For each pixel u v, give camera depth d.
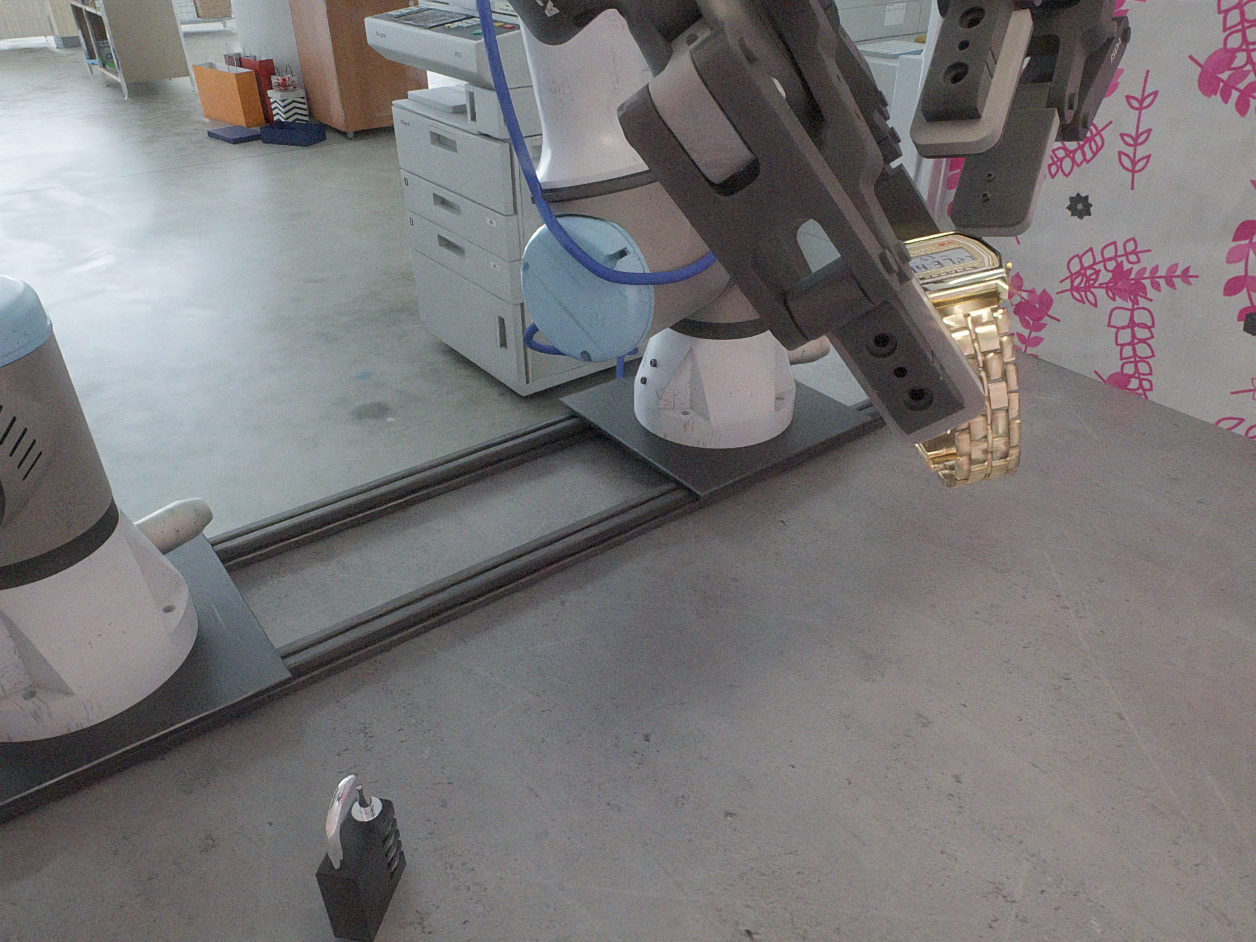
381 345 2.979
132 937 0.404
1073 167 0.801
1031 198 0.262
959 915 0.411
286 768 0.481
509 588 0.592
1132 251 0.785
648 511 0.642
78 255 3.719
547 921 0.409
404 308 3.237
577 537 0.614
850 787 0.469
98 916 0.412
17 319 0.403
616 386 0.785
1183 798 0.462
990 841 0.442
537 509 0.678
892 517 0.667
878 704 0.516
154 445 2.455
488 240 2.439
